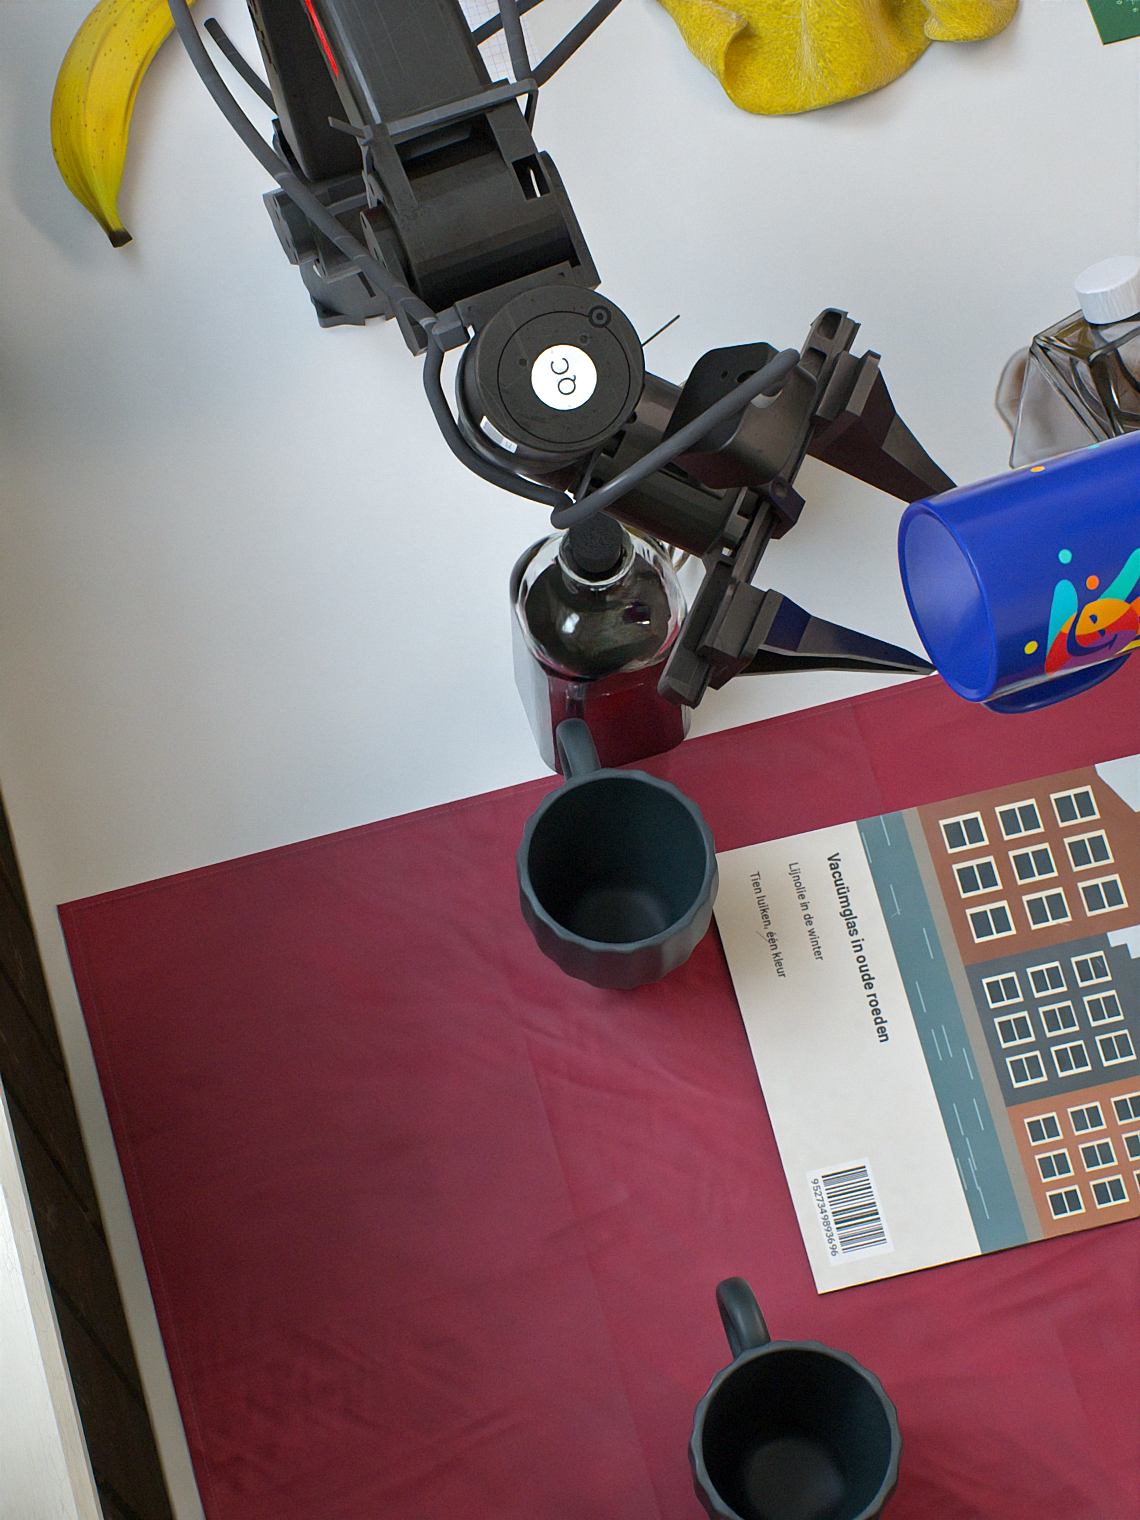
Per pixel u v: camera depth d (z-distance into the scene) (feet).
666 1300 5.311
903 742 5.600
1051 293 5.861
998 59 6.011
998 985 5.452
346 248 4.410
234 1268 5.339
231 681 5.659
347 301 5.787
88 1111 5.428
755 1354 4.929
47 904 5.540
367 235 4.619
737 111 5.987
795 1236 5.339
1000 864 5.517
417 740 5.620
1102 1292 5.302
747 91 5.979
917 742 5.600
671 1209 5.357
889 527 5.727
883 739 5.602
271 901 5.532
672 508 4.575
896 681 5.638
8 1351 4.115
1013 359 5.822
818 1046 5.425
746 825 5.559
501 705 5.637
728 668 4.583
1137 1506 5.196
